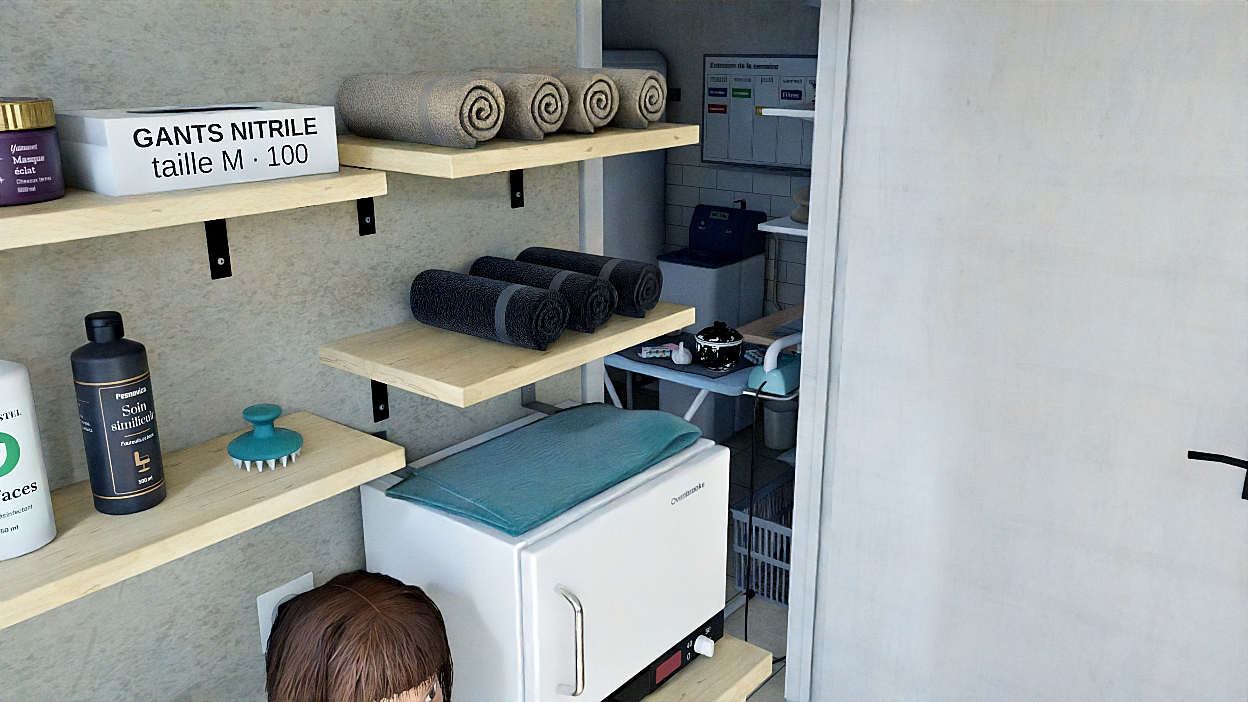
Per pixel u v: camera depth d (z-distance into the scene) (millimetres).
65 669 1155
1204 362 2059
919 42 2242
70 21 1036
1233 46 1910
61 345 1085
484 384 1195
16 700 1120
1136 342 2124
